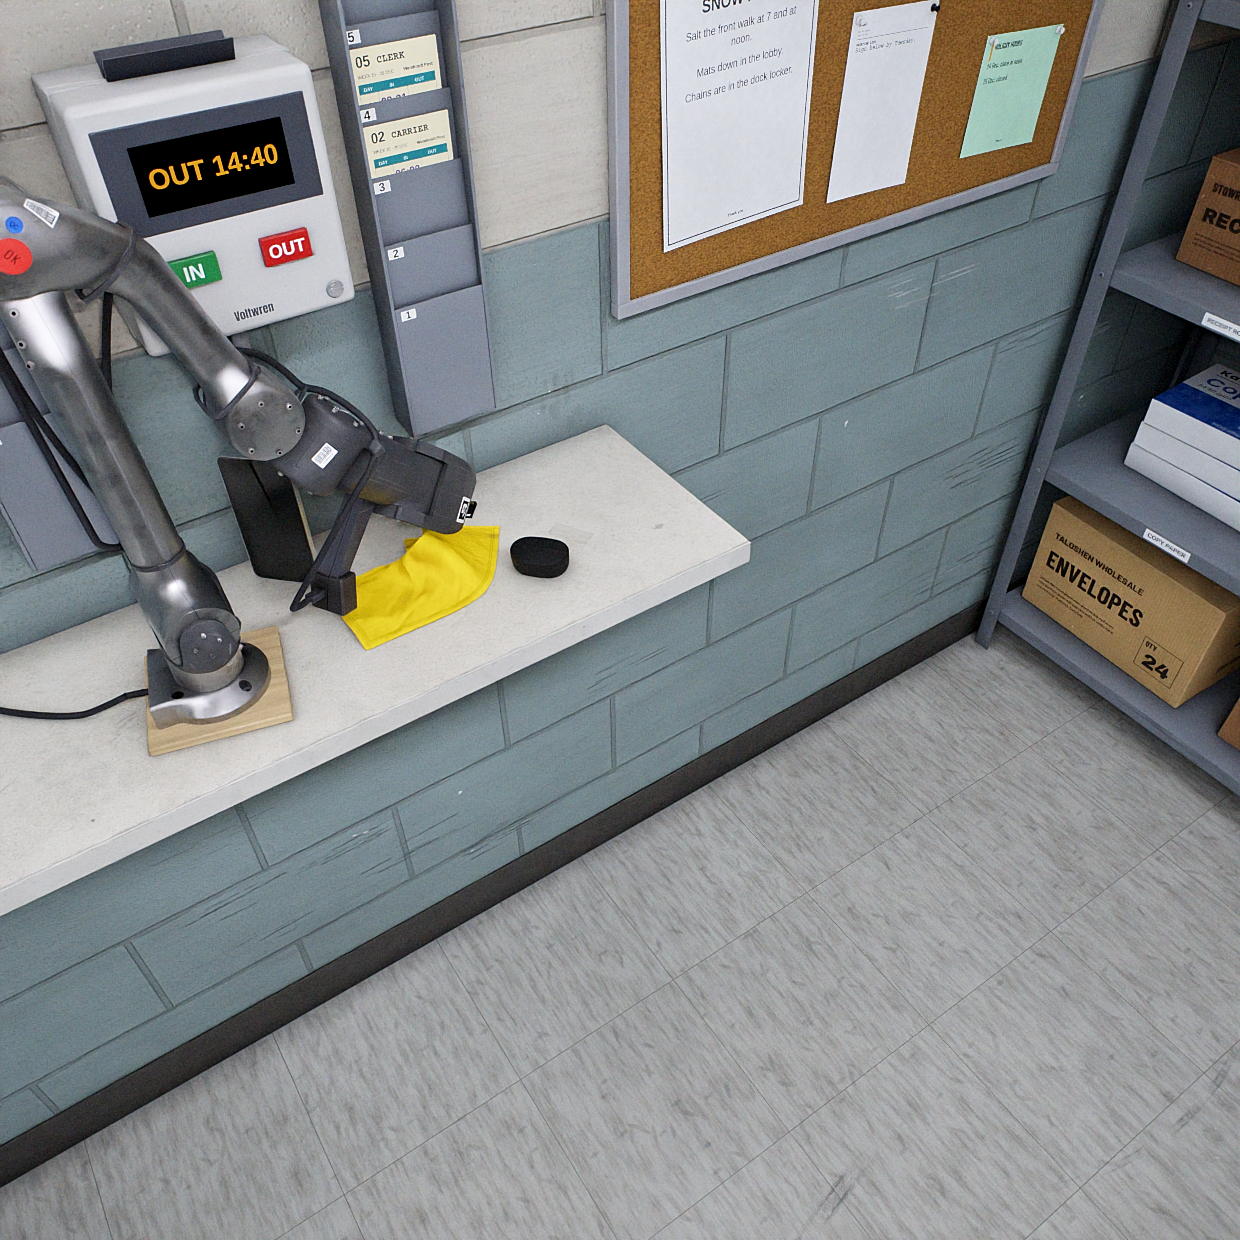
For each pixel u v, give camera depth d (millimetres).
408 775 1555
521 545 1143
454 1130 1620
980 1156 1583
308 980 1708
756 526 1688
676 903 1903
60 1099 1534
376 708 1010
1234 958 1811
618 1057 1700
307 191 871
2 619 1051
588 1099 1652
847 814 2040
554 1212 1535
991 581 2307
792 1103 1644
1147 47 1546
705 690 1892
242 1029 1683
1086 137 1588
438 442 1230
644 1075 1678
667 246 1234
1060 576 2190
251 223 861
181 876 1407
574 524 1213
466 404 1165
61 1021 1439
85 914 1348
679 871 1952
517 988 1788
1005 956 1820
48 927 1325
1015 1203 1536
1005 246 1631
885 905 1895
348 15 899
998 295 1696
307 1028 1742
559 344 1247
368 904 1687
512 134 1058
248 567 1165
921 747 2159
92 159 770
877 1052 1700
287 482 1045
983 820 2026
